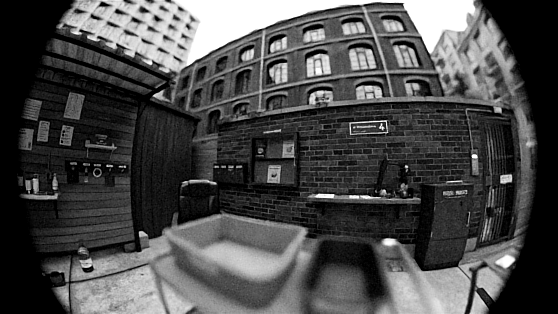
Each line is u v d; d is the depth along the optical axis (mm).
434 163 1449
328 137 2066
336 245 493
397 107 1688
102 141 1124
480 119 1092
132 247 1484
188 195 1681
